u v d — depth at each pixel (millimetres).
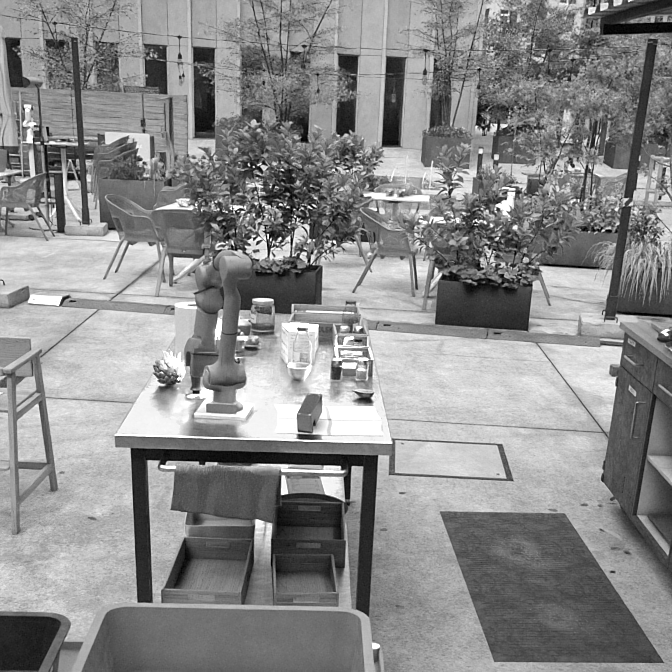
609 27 4154
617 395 4689
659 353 4071
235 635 1745
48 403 6153
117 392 6445
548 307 9925
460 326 8872
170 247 9491
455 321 8867
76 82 12737
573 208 12189
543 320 9296
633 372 4465
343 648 1757
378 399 3285
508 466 5434
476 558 4301
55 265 10960
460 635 3677
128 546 4269
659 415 4245
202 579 3413
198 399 3190
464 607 3885
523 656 3547
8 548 4197
